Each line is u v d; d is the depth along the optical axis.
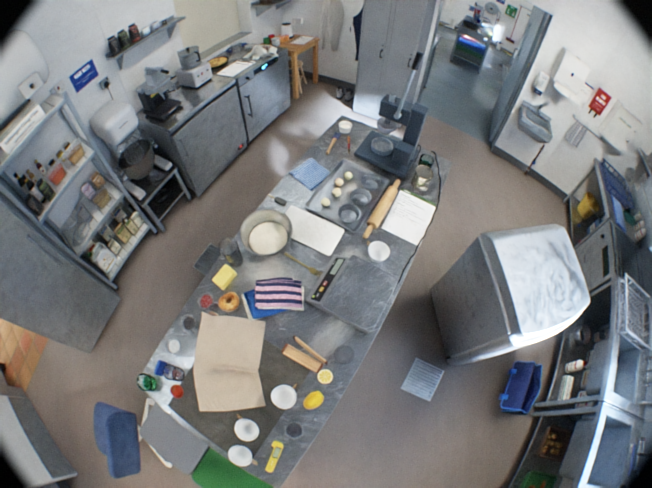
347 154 1.655
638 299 1.232
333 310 1.121
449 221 2.542
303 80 3.593
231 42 2.472
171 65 1.993
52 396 1.512
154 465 1.441
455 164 2.897
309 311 1.229
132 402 1.683
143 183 2.115
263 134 3.015
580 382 1.589
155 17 1.452
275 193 1.510
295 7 2.629
